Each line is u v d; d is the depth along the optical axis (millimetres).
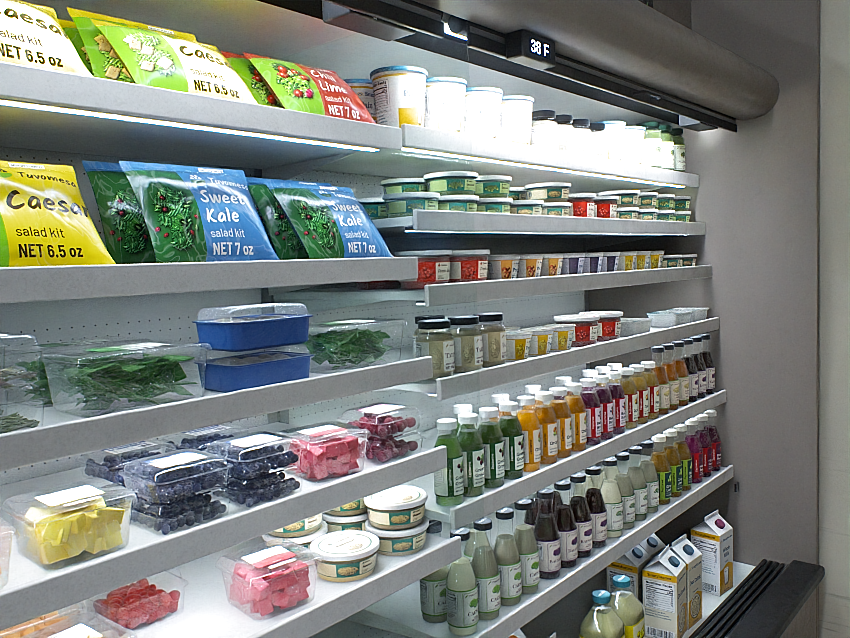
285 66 1307
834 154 2314
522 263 1751
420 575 1308
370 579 1218
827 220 2342
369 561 1253
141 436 964
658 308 2678
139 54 1069
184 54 1115
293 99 1257
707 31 2486
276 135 1231
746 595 2243
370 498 1367
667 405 2224
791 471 2427
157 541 957
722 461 2572
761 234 2427
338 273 1256
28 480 1314
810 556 2410
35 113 1032
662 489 2185
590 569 1782
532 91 2056
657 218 2379
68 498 945
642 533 2000
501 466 1570
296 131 1216
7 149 1286
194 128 1133
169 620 1127
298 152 1466
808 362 2366
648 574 2061
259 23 1403
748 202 2446
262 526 1080
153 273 1002
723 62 1974
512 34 1400
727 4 2438
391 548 1332
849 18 2258
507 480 1627
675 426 2319
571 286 1816
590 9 1435
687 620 2111
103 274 950
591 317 1910
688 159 2563
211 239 1098
